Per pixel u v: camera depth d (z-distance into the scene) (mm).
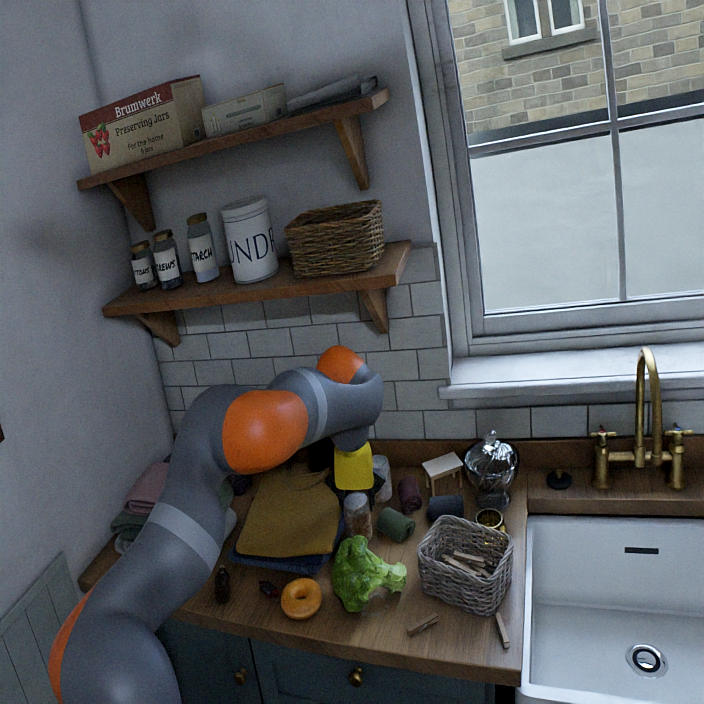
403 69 1362
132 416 1927
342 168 1522
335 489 1441
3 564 1441
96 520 1746
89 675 798
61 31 1757
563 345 1434
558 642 1217
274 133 1368
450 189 1507
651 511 1155
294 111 1368
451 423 1524
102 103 1896
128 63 1798
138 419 1953
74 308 1734
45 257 1649
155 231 1922
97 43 1840
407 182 1434
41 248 1638
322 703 1292
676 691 1000
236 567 1500
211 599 1423
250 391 1035
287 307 1717
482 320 1562
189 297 1619
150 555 911
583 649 1173
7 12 1575
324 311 1654
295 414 1031
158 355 2048
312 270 1432
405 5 1411
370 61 1401
